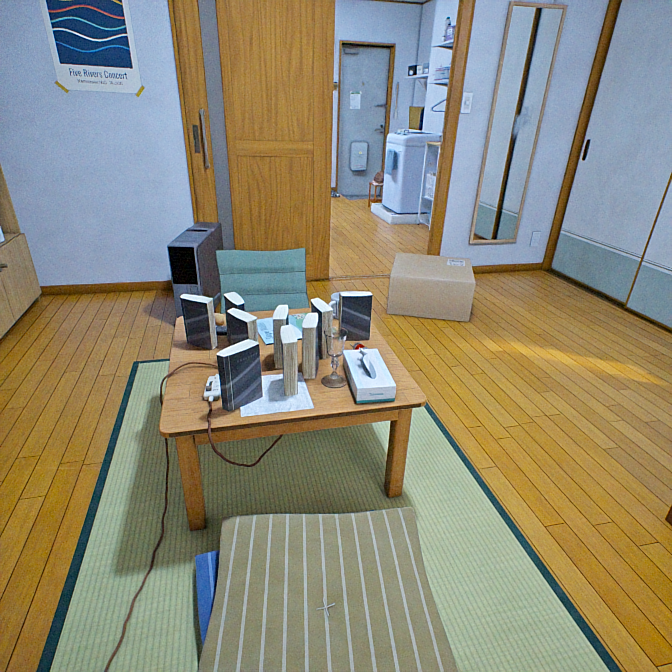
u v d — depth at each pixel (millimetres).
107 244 2983
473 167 3328
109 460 1662
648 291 2934
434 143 4671
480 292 3330
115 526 1409
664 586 1298
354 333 1666
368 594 1092
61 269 2987
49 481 1572
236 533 1245
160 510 1467
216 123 2848
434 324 2808
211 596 1158
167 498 1436
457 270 2932
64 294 3050
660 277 2849
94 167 2778
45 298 2980
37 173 2727
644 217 2969
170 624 1154
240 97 2810
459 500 1541
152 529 1402
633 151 3013
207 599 1153
